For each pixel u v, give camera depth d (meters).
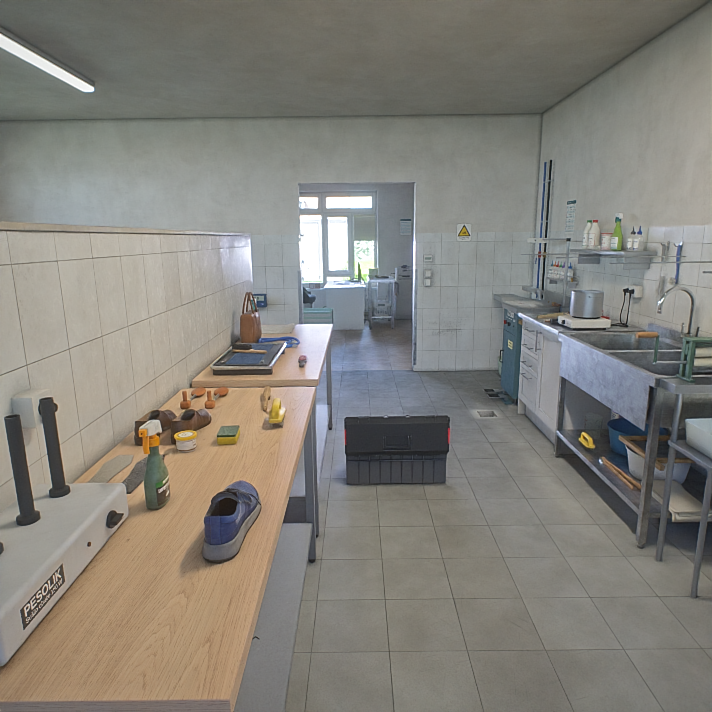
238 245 3.712
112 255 1.795
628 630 2.118
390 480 3.395
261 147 5.718
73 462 1.535
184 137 5.696
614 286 4.110
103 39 3.420
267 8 2.991
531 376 4.333
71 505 1.170
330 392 4.306
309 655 2.011
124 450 1.732
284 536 2.418
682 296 3.252
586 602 2.283
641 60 3.686
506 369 5.138
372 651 2.027
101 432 1.704
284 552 2.295
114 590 1.038
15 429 1.055
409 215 10.166
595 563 2.554
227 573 1.087
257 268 6.003
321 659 1.991
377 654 2.012
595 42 3.579
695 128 3.109
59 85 4.414
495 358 6.233
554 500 3.167
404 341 8.074
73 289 1.546
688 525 2.877
